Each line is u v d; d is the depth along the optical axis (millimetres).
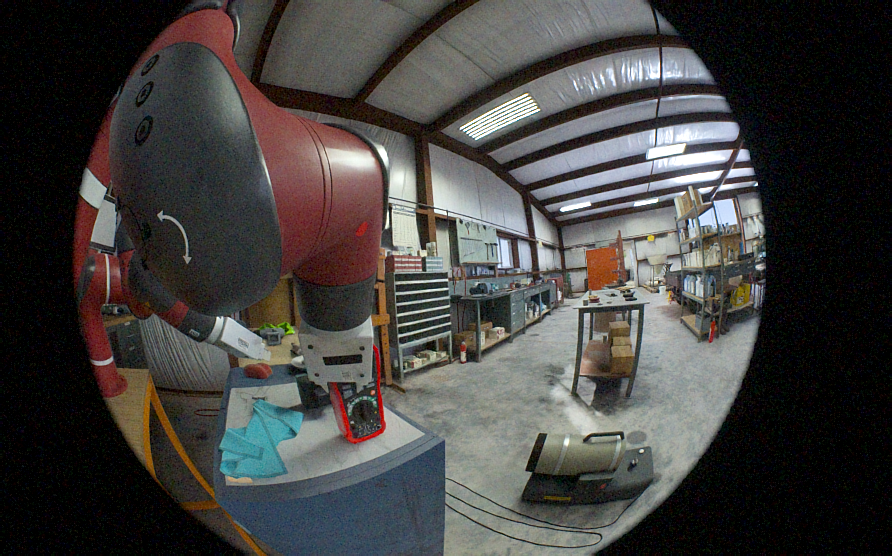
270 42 1039
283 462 175
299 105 2100
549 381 1747
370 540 127
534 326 4132
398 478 212
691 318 1268
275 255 58
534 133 3467
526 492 473
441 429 1303
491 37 1473
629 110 2133
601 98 2175
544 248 7097
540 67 1809
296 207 64
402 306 2384
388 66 1821
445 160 3995
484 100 2591
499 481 670
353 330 206
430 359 2584
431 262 2748
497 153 4833
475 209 4430
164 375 803
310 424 303
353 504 153
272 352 765
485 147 4347
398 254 2535
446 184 3896
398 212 2839
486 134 2908
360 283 178
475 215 4409
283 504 95
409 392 1976
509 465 787
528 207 6337
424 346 3114
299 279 164
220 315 51
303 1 672
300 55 1406
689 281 1348
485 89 2554
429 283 2675
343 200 97
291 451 209
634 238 6226
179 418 564
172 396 754
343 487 158
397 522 178
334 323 179
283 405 351
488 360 2691
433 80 2309
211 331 222
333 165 83
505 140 3945
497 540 240
